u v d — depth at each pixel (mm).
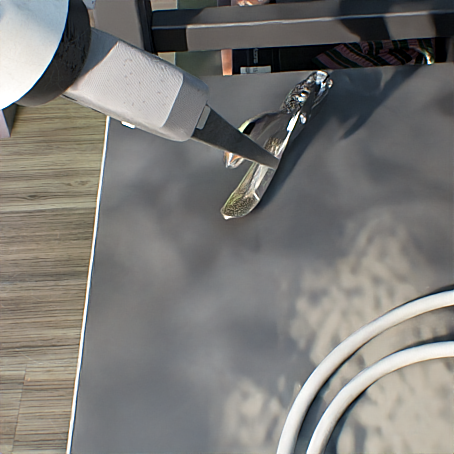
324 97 628
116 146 617
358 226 560
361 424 474
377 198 574
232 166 530
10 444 1585
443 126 611
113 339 516
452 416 474
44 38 366
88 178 1986
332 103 632
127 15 625
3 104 378
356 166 592
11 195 1965
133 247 559
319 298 526
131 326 521
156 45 688
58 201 1946
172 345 511
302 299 527
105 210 580
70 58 394
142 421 482
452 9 671
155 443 473
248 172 576
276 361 501
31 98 401
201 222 569
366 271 537
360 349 503
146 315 526
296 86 607
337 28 679
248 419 479
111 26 631
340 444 467
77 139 2067
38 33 363
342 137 610
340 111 627
